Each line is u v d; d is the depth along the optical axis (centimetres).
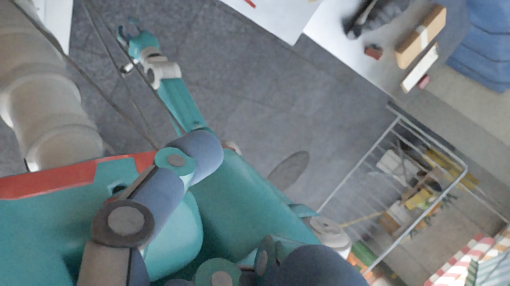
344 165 445.7
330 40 98.6
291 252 7.3
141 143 184.2
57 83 60.9
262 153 279.5
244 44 183.9
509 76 262.7
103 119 158.5
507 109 322.1
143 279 7.7
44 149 51.4
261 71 208.1
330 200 519.3
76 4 118.7
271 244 8.4
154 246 33.8
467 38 227.1
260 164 290.5
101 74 142.9
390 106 389.6
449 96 352.4
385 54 127.8
